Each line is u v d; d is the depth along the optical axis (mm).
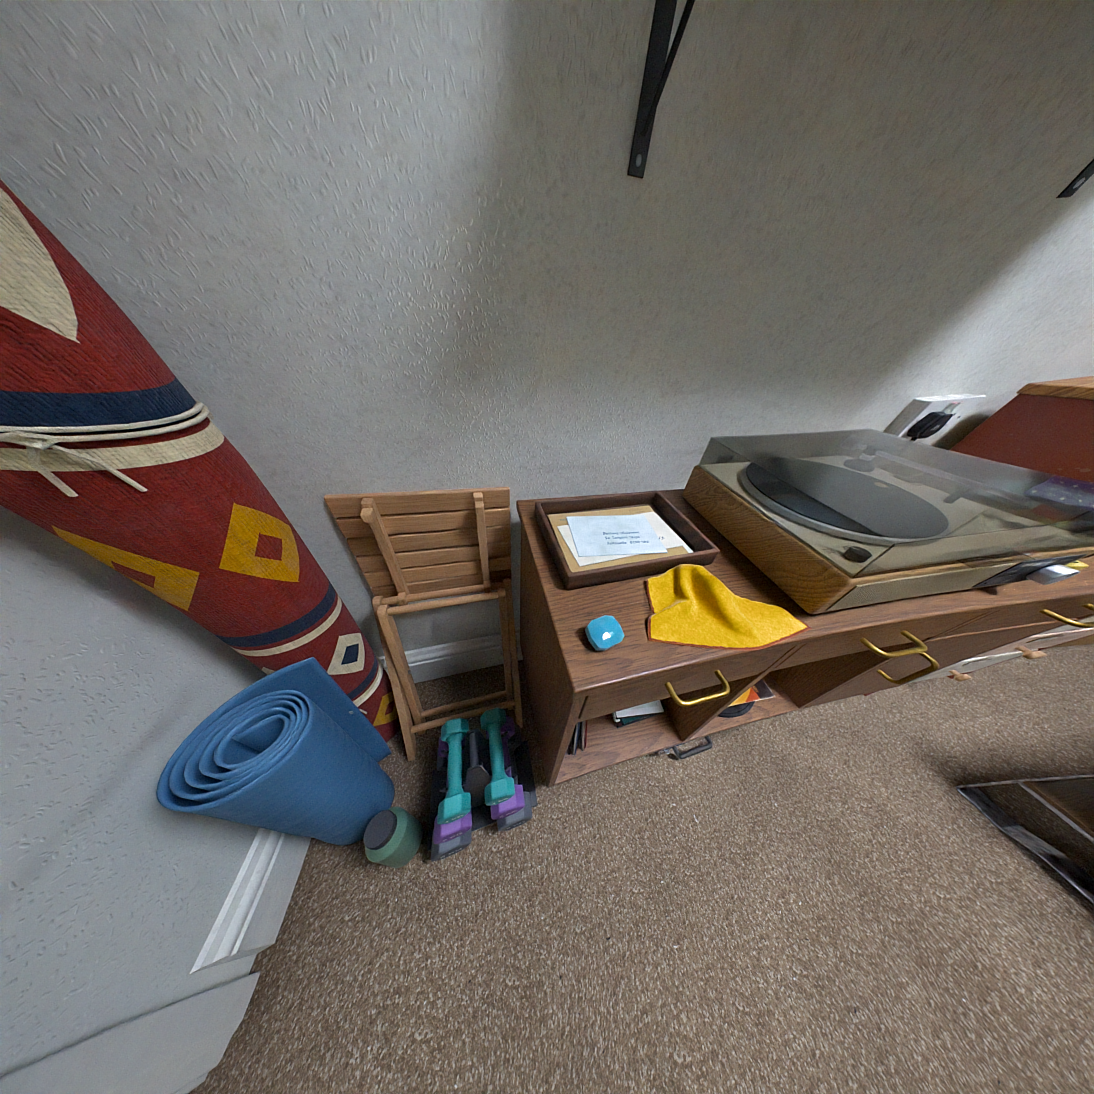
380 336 434
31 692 394
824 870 821
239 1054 616
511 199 391
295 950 669
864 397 758
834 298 583
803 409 729
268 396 448
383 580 704
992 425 875
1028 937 827
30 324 280
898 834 899
